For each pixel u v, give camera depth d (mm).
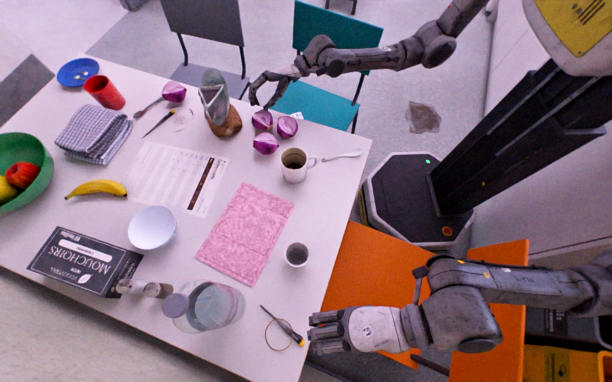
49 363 396
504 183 928
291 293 653
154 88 938
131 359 518
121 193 737
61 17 2264
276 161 814
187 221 730
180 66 1403
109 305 639
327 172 799
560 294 411
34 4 2338
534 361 997
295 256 689
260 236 710
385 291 933
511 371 551
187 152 825
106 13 2291
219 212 742
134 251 694
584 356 833
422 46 746
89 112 804
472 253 812
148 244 677
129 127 851
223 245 699
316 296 651
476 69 2031
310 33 1138
